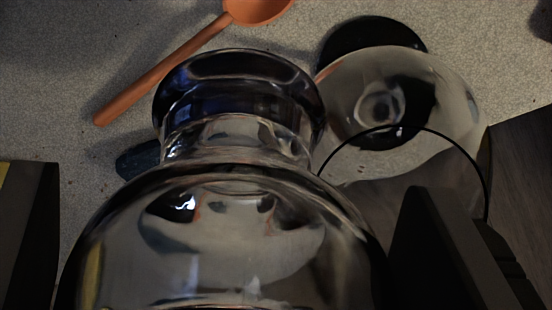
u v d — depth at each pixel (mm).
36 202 107
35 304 104
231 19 444
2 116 494
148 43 468
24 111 491
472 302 100
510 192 1415
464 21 444
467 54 450
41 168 114
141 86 463
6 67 483
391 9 446
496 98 456
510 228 1437
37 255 102
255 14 448
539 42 443
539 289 1469
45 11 469
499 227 1439
